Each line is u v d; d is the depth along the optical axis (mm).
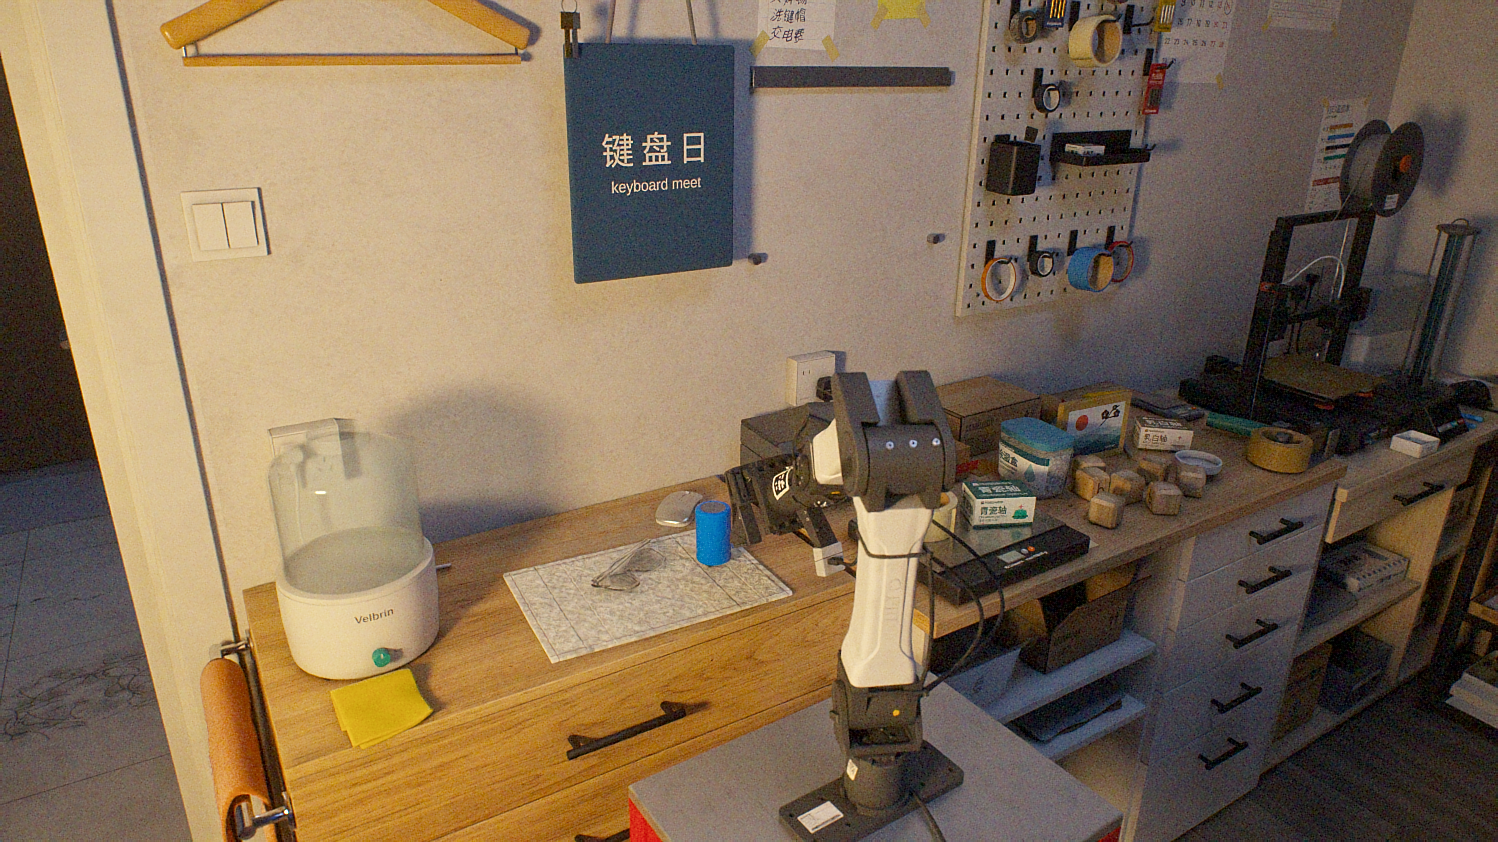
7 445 3491
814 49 1562
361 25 1205
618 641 1220
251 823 1013
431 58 1238
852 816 948
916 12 1646
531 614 1275
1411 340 2273
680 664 1248
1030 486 1632
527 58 1325
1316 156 2437
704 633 1252
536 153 1373
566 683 1158
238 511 1308
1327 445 1809
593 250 1405
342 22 1192
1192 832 1987
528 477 1528
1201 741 1851
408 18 1231
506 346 1440
